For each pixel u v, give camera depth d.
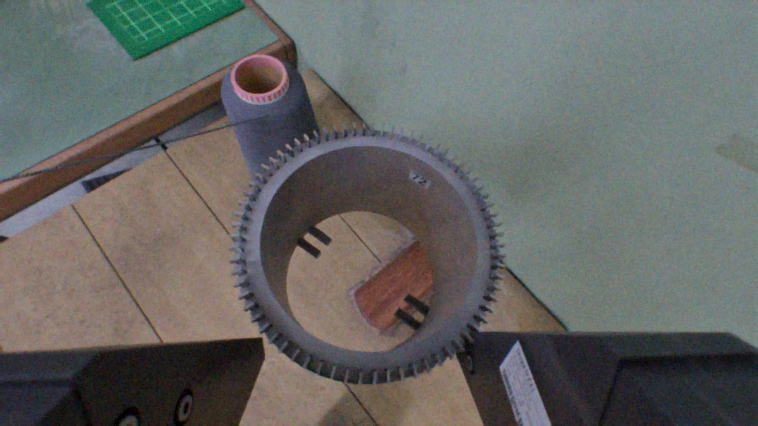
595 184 0.243
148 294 0.357
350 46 0.382
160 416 0.066
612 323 0.327
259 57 0.272
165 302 0.356
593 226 0.269
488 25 0.229
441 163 0.157
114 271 0.362
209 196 0.404
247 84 0.292
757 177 0.166
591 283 0.314
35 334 0.333
